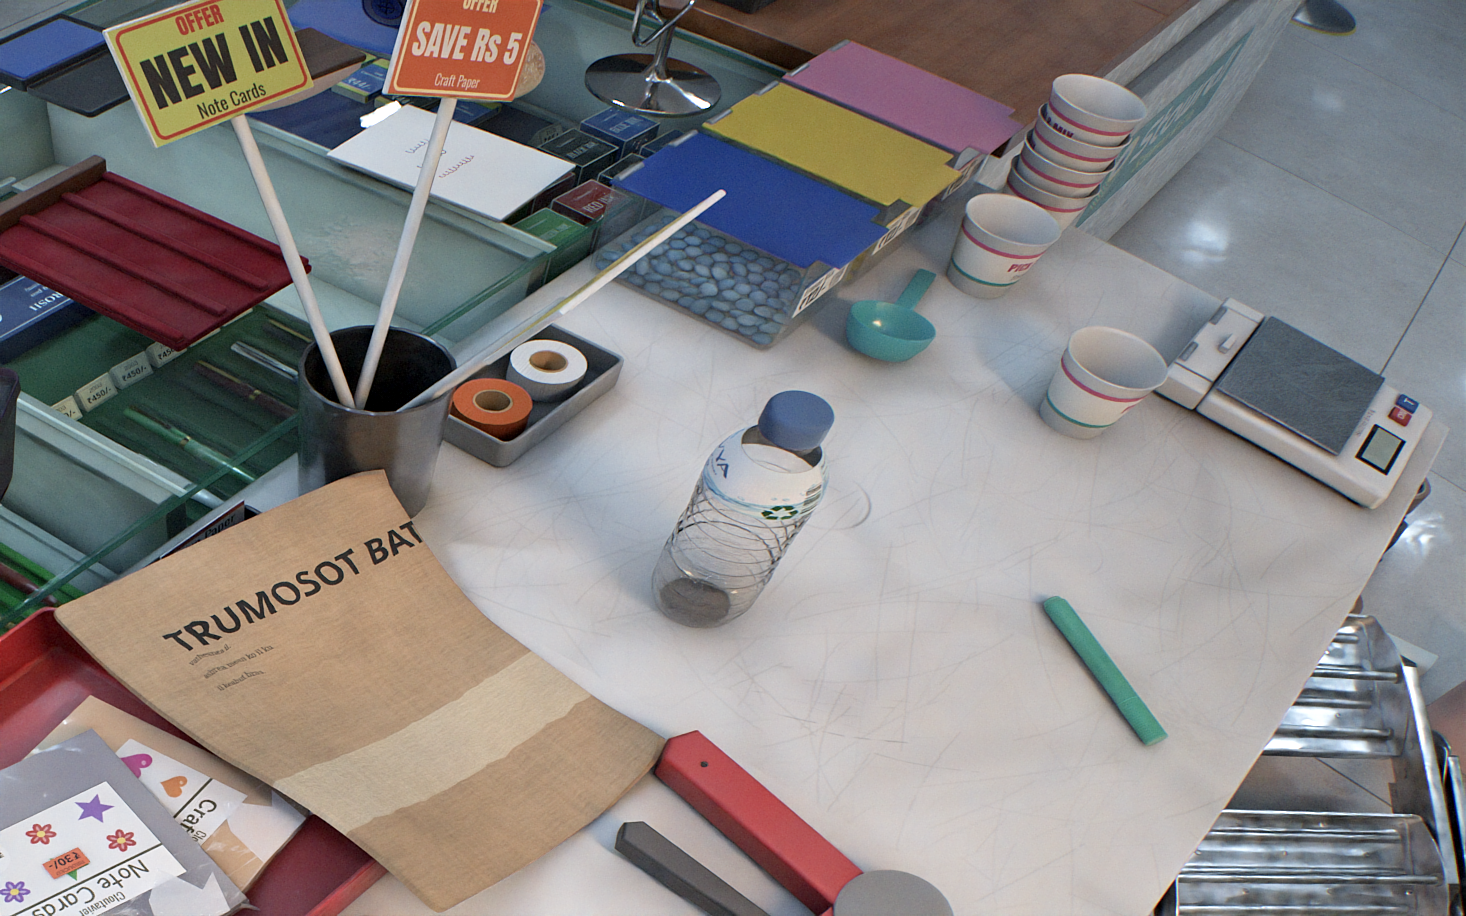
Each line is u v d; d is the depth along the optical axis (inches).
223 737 30.09
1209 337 37.88
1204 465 36.81
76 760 31.47
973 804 31.64
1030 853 30.99
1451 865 58.53
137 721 32.44
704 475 29.51
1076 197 38.59
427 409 31.26
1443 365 84.35
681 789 31.33
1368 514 35.99
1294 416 35.98
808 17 45.03
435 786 31.13
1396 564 75.34
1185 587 34.67
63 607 31.18
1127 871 30.69
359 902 30.78
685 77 43.32
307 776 29.62
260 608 32.19
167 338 37.12
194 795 31.45
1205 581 34.77
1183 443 37.22
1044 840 31.14
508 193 40.43
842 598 34.54
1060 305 40.05
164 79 26.66
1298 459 36.15
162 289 38.15
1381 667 63.39
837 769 32.16
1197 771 31.94
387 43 44.89
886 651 33.74
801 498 28.47
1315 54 105.61
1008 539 35.45
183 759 31.94
